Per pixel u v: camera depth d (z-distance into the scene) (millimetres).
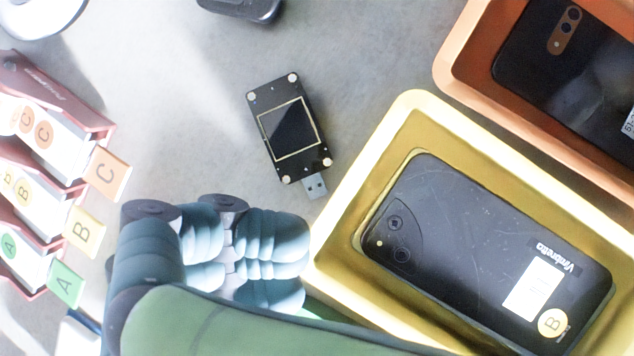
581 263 348
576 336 355
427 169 336
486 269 346
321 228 316
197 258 120
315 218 360
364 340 72
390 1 344
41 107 331
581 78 342
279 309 157
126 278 84
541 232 344
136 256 91
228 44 343
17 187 306
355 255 361
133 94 345
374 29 346
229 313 75
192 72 345
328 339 72
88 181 321
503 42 346
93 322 363
